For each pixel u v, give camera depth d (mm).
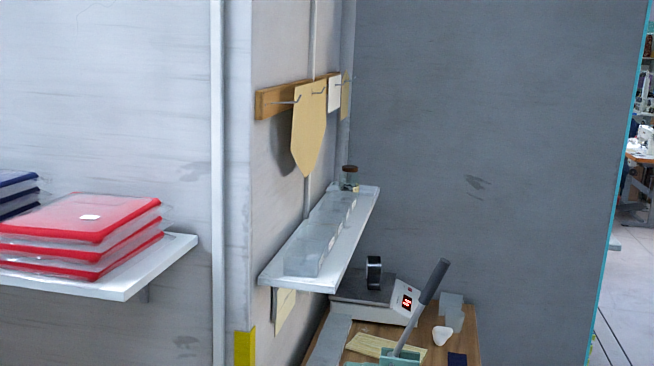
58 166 1260
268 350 1445
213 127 1149
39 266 985
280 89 1273
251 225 1210
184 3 1114
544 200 2048
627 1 1842
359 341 1849
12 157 1278
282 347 1593
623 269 4745
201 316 1280
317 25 1653
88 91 1201
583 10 1874
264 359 1415
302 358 1890
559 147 1994
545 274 2112
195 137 1178
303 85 1345
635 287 4388
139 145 1208
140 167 1220
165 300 1288
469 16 1949
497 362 2234
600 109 1937
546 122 1982
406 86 2048
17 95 1237
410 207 2153
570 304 2121
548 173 2023
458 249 2155
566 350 2167
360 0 2008
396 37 2014
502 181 2061
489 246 2129
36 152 1262
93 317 1340
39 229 971
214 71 1120
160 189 1223
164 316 1299
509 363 2225
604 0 1855
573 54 1913
